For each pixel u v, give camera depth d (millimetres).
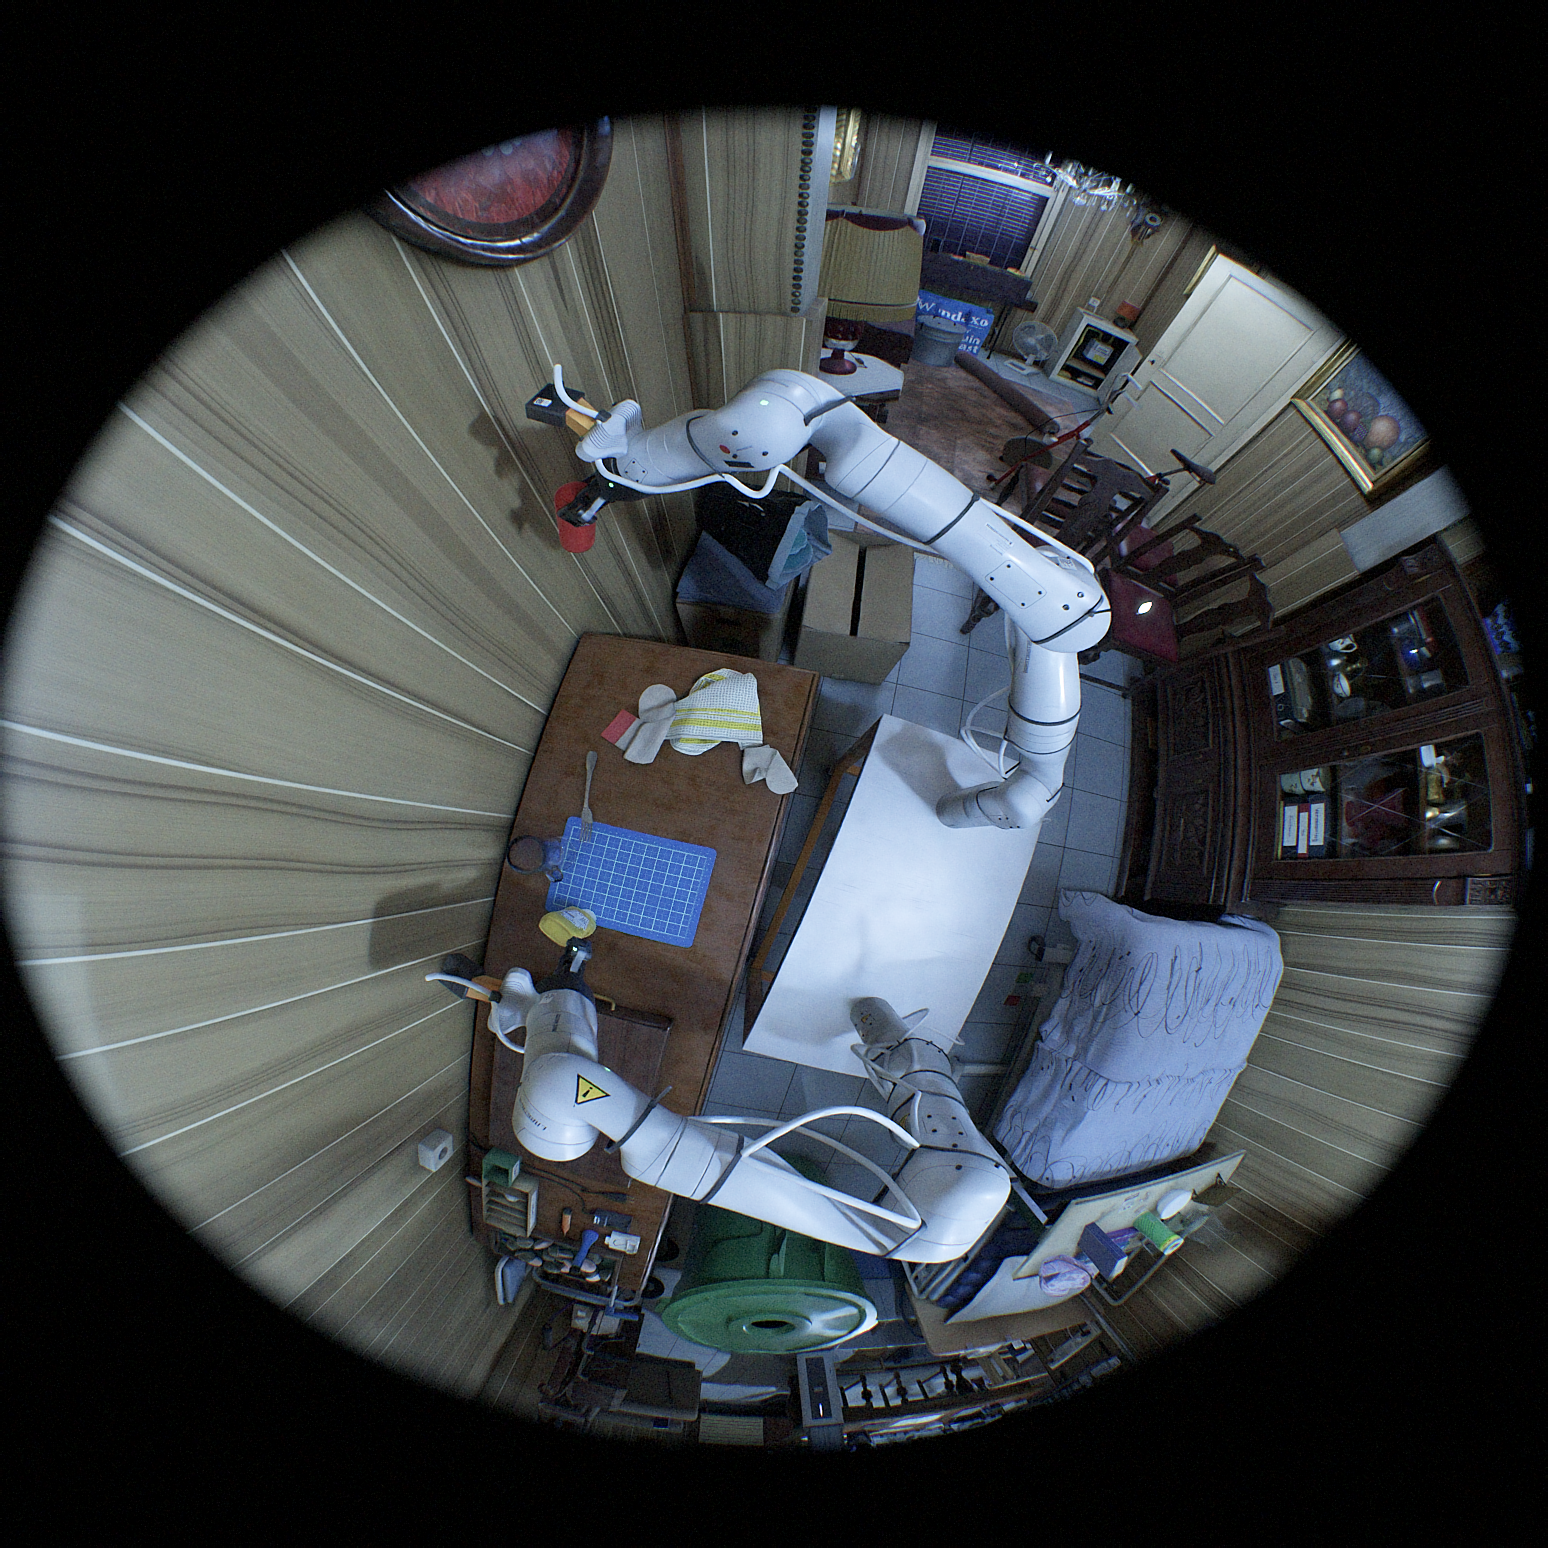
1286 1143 509
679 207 331
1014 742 552
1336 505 706
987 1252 824
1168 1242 394
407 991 576
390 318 177
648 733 874
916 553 1984
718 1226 1024
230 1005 243
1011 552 304
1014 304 1764
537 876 841
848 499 2046
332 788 405
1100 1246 468
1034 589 322
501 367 364
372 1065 467
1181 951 961
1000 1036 1608
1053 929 1691
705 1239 967
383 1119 464
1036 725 491
